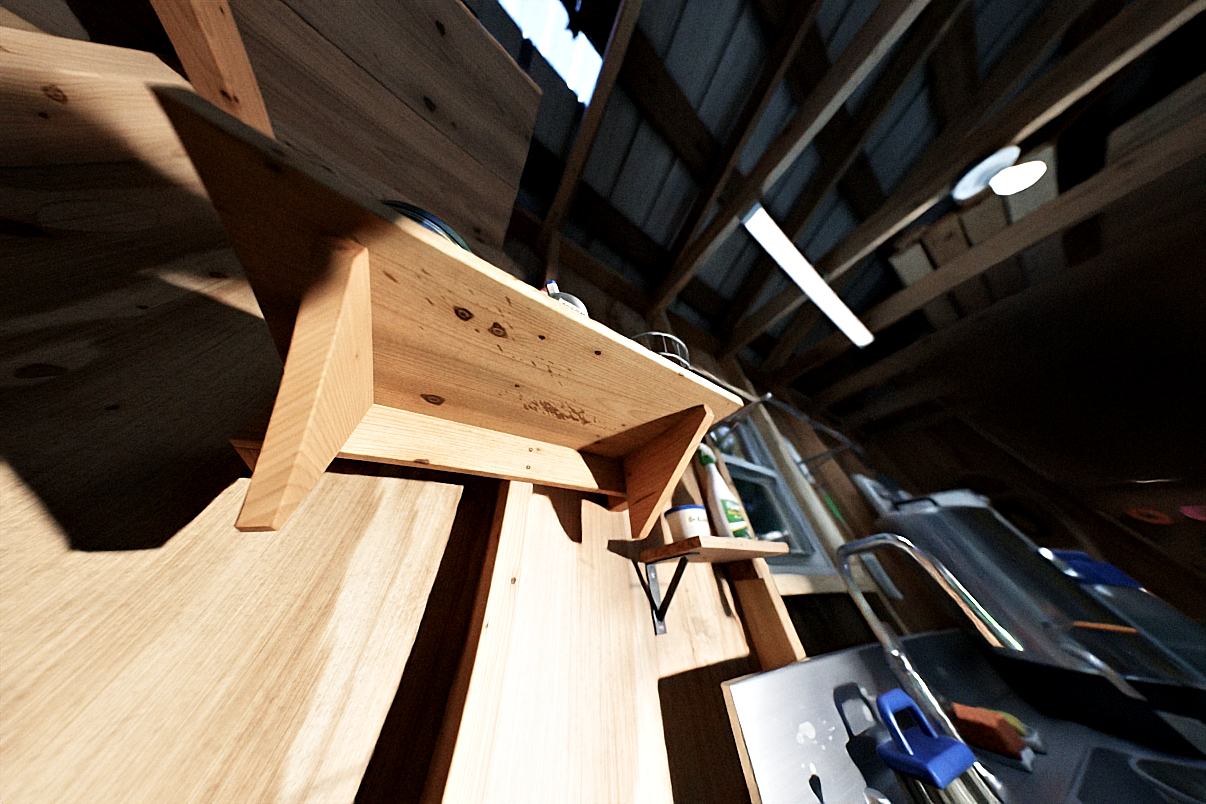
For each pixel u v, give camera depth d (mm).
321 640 294
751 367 1823
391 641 315
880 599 881
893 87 1397
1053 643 773
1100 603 806
